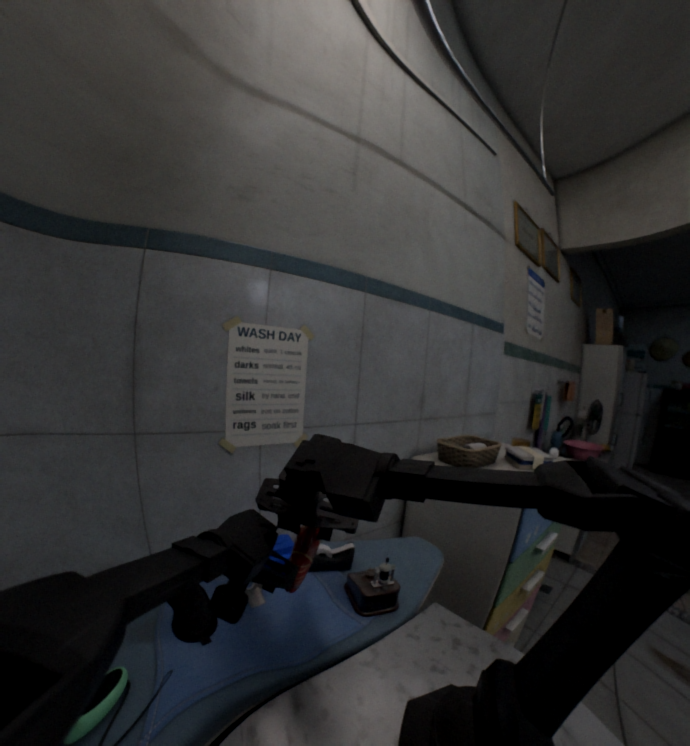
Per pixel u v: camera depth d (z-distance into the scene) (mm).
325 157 732
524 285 1511
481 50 1072
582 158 1554
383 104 819
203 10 501
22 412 408
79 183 421
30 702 91
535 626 1222
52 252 409
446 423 1163
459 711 265
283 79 614
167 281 556
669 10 1042
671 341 3744
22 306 394
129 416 541
